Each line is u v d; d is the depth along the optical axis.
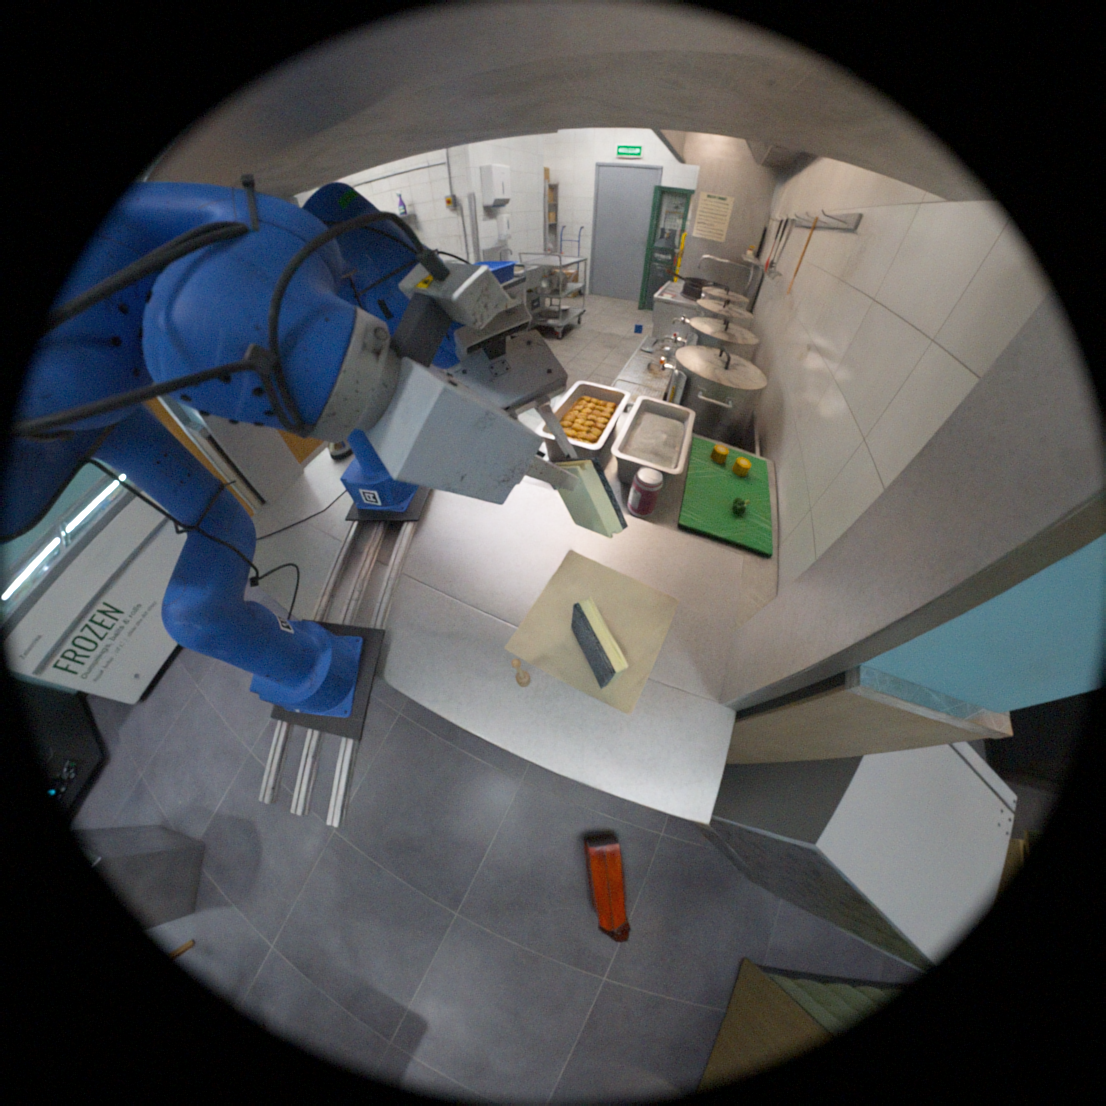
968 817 0.335
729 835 0.719
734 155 1.886
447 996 0.633
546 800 1.089
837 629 0.243
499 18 0.062
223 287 0.075
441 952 0.729
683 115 0.193
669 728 0.431
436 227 2.624
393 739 1.197
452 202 2.323
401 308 0.346
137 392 0.056
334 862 0.877
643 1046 0.531
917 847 0.330
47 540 0.778
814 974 0.601
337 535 0.626
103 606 0.876
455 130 0.256
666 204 3.287
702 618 0.531
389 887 0.852
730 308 1.507
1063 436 0.073
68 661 0.733
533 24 0.067
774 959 0.668
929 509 0.165
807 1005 0.437
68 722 0.808
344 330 0.120
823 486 0.579
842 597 0.251
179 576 0.212
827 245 0.694
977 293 0.203
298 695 0.348
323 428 0.142
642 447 0.818
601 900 0.772
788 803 0.527
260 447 0.604
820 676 0.272
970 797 0.355
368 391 0.140
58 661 0.691
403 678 0.468
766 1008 0.480
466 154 1.624
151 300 0.063
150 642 1.120
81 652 0.788
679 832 1.001
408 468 0.154
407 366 0.157
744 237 2.058
